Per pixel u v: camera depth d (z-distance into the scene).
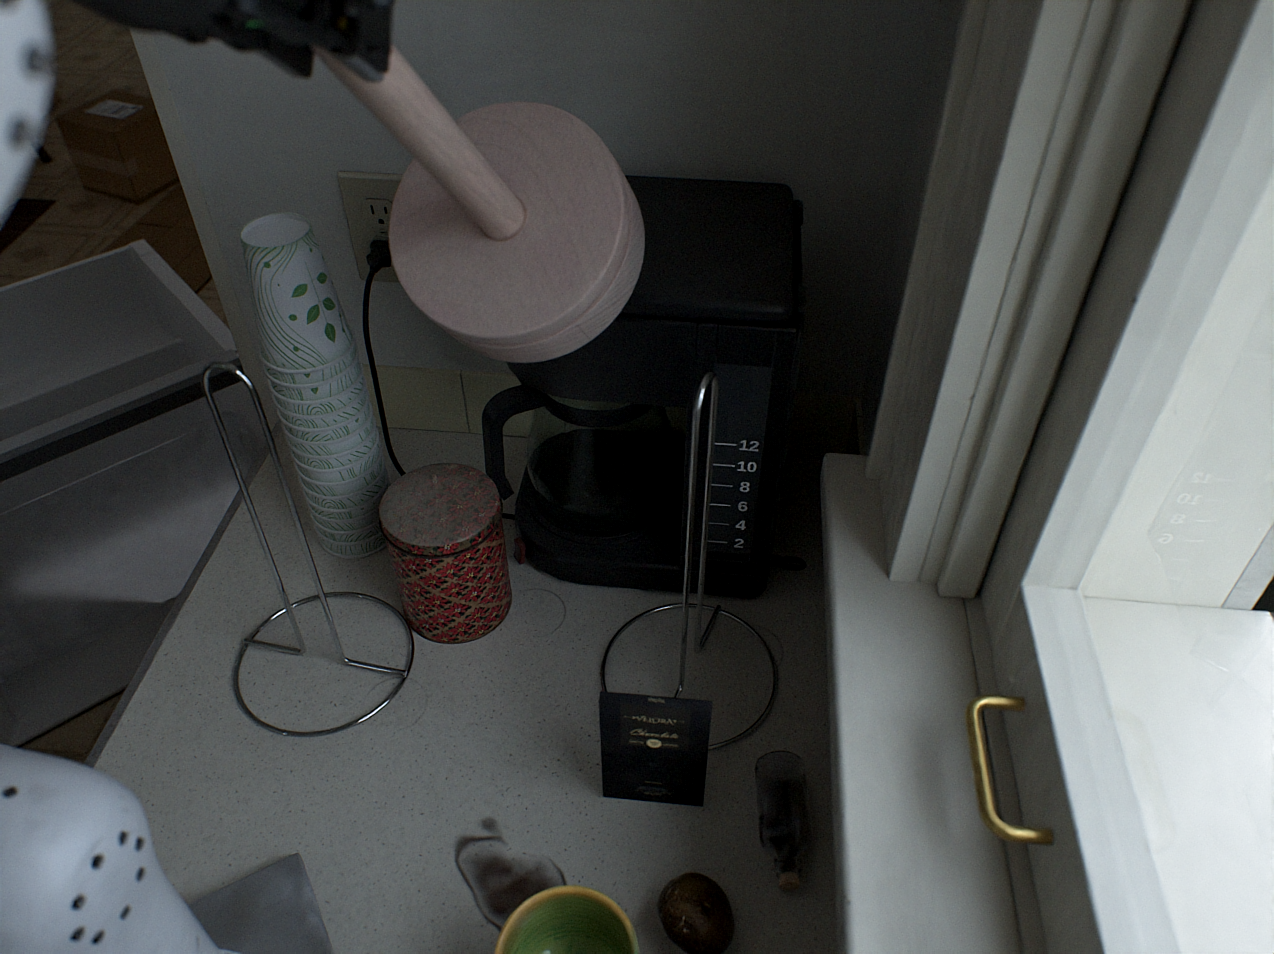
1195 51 0.413
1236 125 0.398
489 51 0.824
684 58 0.812
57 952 0.429
